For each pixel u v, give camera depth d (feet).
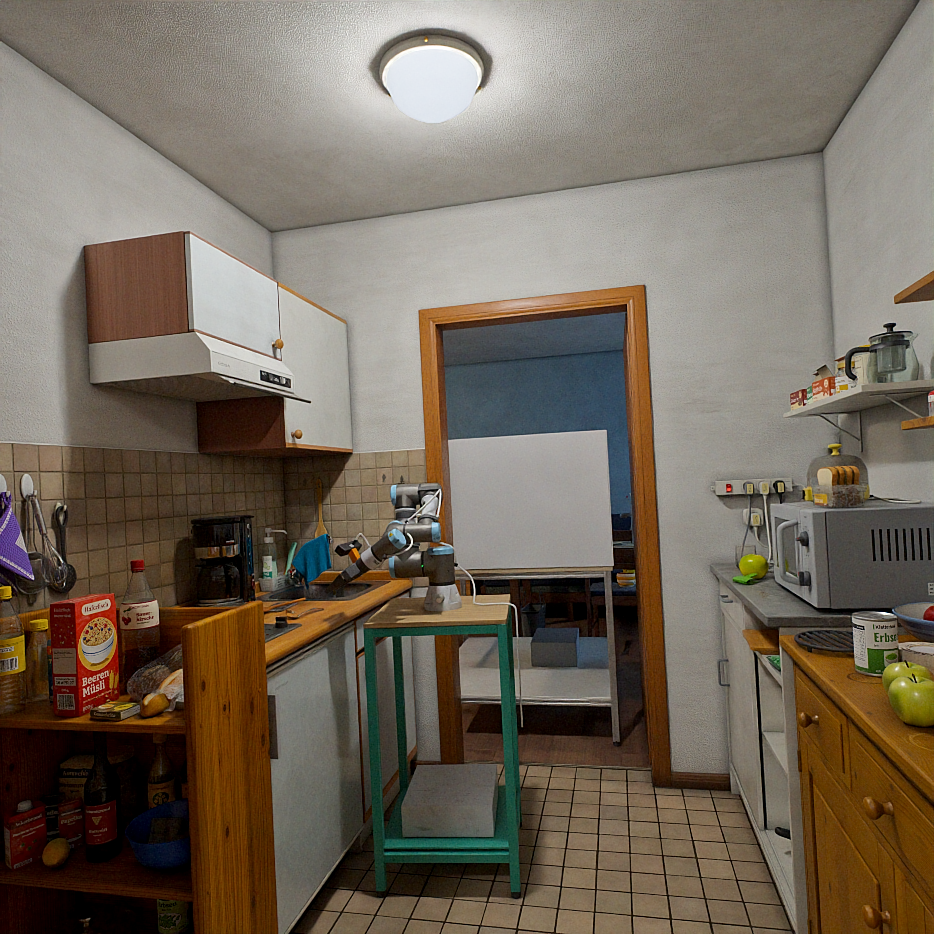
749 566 7.139
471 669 12.030
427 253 9.467
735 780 8.071
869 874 3.764
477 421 21.705
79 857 5.043
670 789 8.640
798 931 5.317
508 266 9.208
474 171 8.370
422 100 6.107
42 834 5.051
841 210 7.790
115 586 6.521
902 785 3.212
